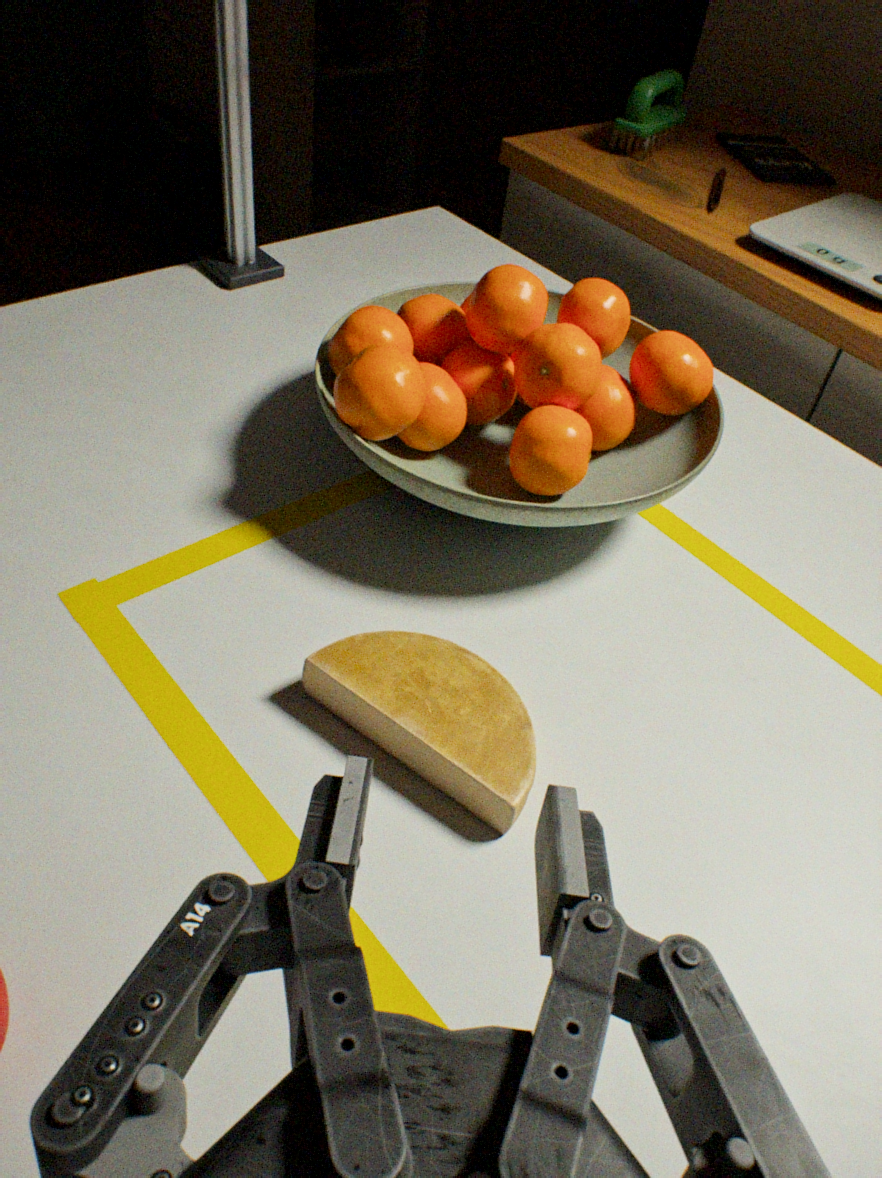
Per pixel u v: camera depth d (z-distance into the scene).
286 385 0.704
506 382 0.618
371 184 2.774
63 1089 0.141
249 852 0.419
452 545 0.590
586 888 0.194
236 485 0.610
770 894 0.433
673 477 0.581
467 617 0.544
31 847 0.408
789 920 0.424
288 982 0.185
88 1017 0.359
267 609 0.531
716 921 0.420
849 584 0.606
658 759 0.484
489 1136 0.145
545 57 3.172
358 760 0.220
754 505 0.659
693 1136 0.166
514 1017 0.378
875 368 0.774
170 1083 0.151
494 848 0.435
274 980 0.378
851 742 0.507
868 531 0.652
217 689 0.485
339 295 0.821
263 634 0.517
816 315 0.786
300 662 0.505
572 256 1.002
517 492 0.592
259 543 0.571
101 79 2.516
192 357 0.719
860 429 0.807
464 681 0.472
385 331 0.577
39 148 2.526
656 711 0.508
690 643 0.549
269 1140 0.140
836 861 0.450
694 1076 0.166
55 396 0.661
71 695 0.471
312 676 0.474
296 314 0.787
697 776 0.478
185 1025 0.161
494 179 3.138
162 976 0.161
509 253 0.927
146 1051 0.148
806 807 0.472
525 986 0.388
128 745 0.453
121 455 0.620
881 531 0.654
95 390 0.672
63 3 2.338
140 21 2.486
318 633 0.522
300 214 2.387
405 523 0.601
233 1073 0.350
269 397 0.690
